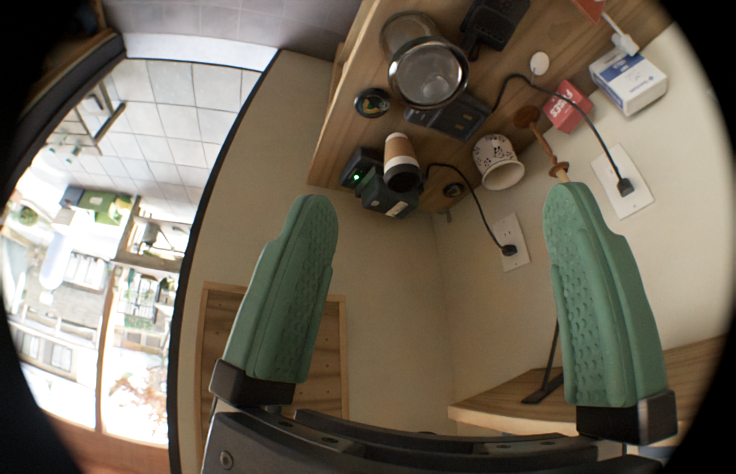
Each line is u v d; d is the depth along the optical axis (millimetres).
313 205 87
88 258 2962
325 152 440
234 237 455
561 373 243
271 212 517
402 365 493
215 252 424
